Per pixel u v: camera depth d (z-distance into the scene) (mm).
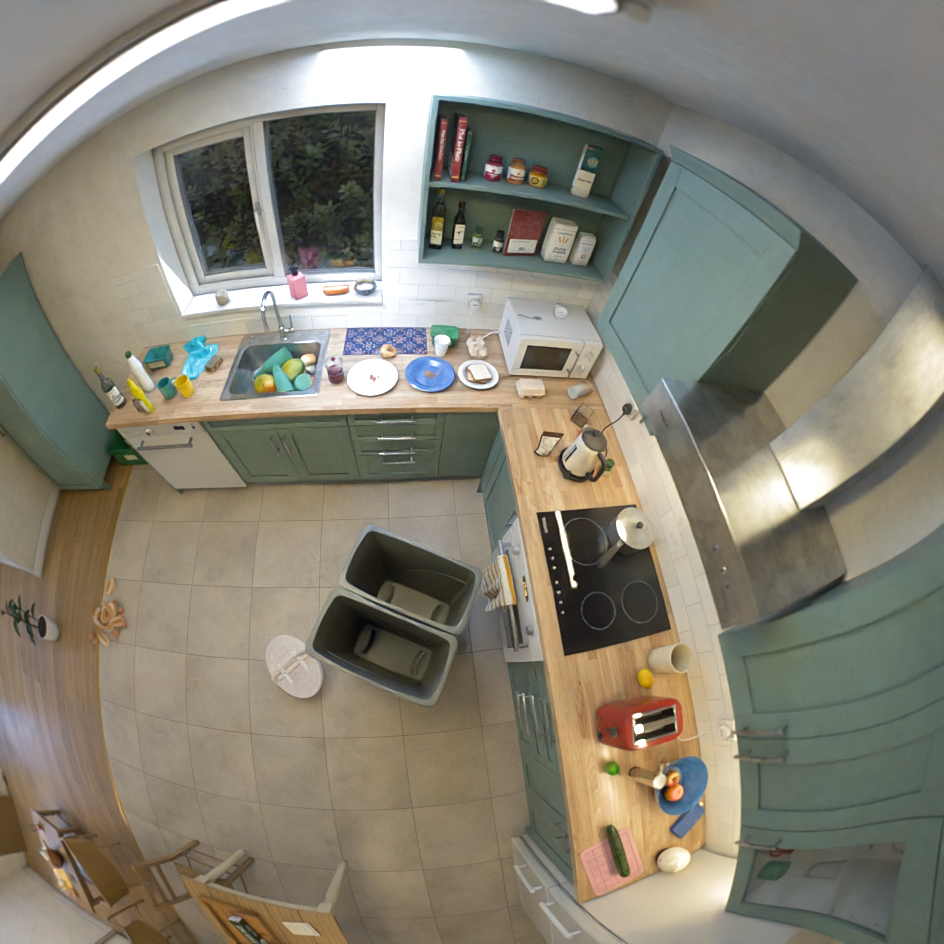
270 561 2035
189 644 1658
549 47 578
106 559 1744
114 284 1205
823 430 601
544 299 1893
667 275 899
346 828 1306
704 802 891
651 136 1071
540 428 1718
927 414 316
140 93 278
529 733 1350
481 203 1366
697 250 762
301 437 1813
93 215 812
